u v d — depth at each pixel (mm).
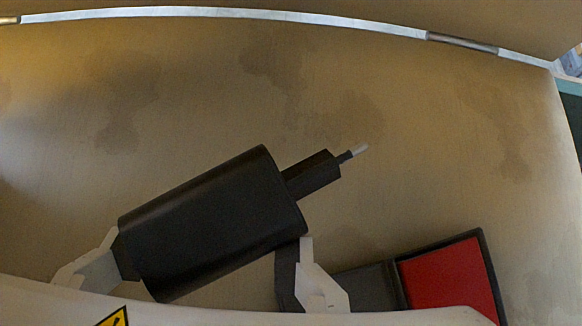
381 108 271
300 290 134
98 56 275
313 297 115
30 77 265
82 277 117
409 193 246
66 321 90
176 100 263
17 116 250
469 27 282
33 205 224
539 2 226
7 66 269
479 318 93
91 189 232
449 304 203
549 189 254
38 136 245
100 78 267
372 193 244
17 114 251
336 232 233
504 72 298
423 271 211
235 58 280
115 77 268
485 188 251
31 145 241
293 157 251
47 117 251
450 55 299
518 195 250
